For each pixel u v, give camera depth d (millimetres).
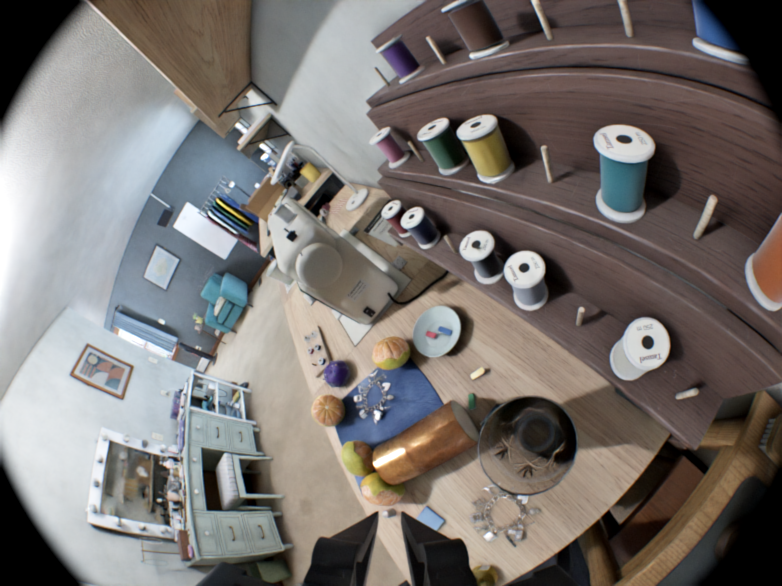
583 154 110
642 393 102
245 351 2901
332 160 985
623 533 199
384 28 187
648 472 397
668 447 386
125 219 1851
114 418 977
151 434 1209
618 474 164
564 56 69
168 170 2297
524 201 148
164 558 476
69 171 500
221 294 3022
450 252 276
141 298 2779
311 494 1234
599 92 67
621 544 183
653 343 85
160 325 3167
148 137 1308
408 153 276
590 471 192
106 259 1743
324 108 522
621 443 183
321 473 1282
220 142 2564
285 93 559
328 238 411
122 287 2485
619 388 119
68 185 550
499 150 145
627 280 100
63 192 526
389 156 272
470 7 79
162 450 1121
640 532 170
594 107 77
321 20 208
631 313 115
